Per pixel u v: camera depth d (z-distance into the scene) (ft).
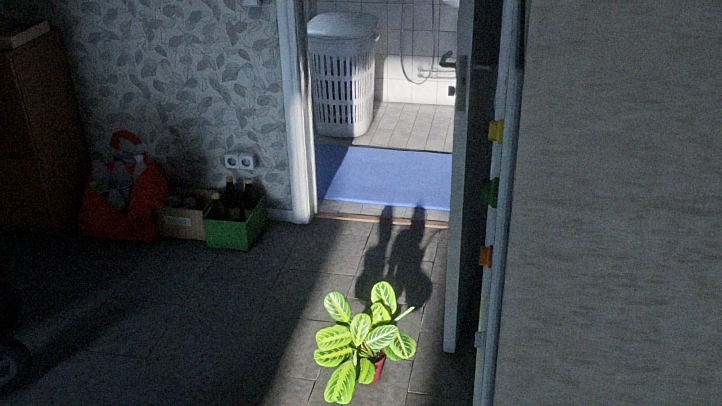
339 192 11.275
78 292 9.158
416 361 7.919
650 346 1.428
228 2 9.145
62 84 9.950
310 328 8.449
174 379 7.745
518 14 1.637
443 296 8.943
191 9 9.291
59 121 9.951
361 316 7.452
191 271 9.525
